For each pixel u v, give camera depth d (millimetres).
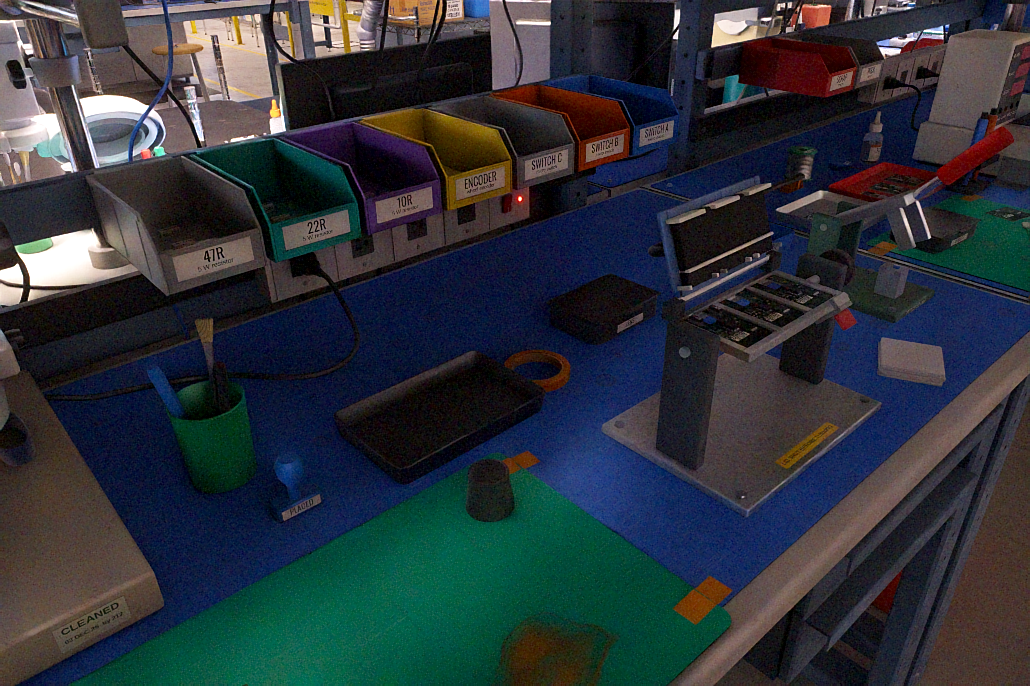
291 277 1003
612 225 1335
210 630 593
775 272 824
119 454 791
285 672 559
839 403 832
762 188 778
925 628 1400
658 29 1724
